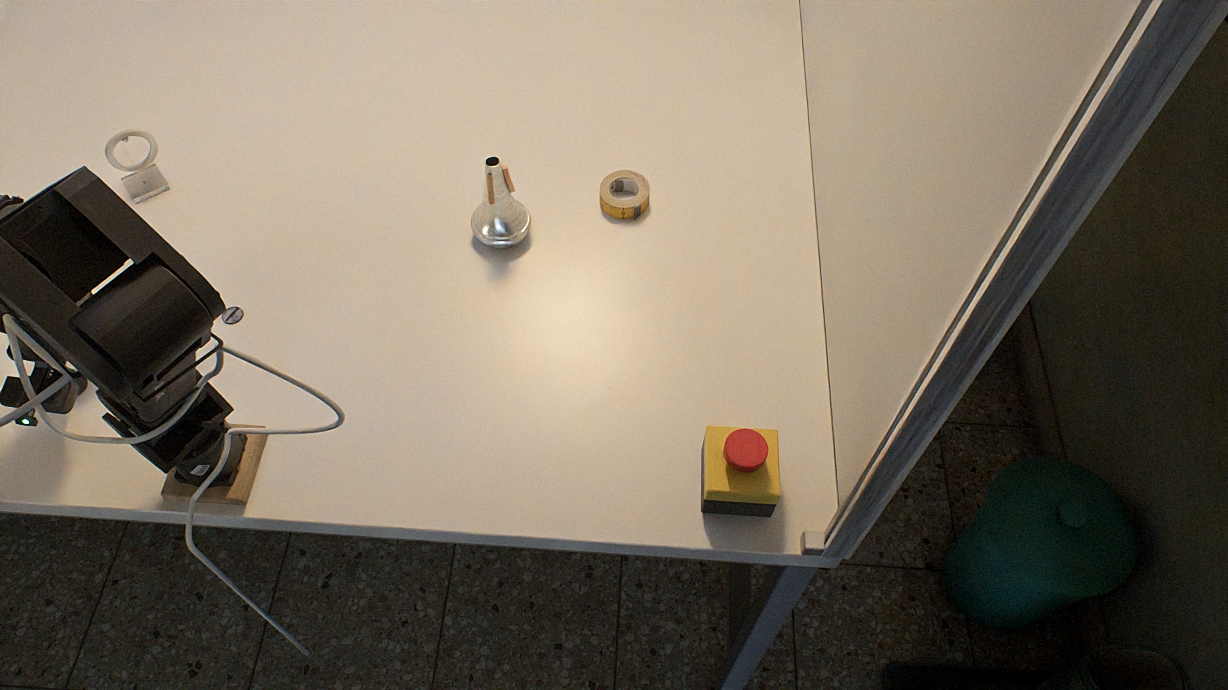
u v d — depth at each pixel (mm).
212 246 1036
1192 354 1266
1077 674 1205
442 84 1187
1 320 815
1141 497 1371
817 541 827
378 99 1171
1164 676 1210
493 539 857
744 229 1054
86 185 532
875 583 1570
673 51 1226
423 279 1011
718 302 996
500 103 1168
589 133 1139
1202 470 1230
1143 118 377
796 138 1136
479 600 1550
